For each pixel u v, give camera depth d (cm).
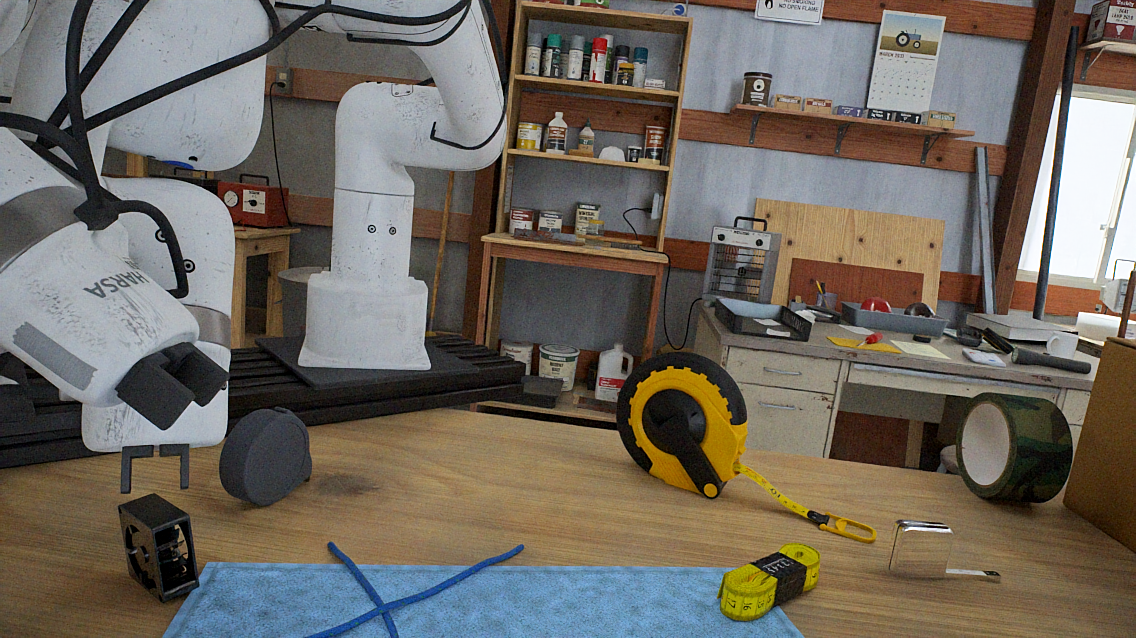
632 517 54.5
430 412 73.0
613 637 38.8
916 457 324.4
